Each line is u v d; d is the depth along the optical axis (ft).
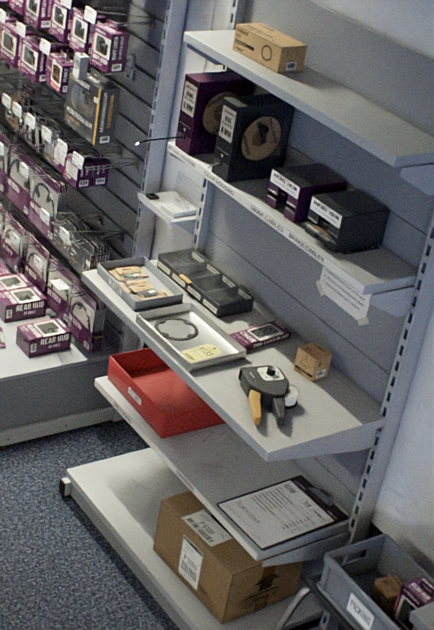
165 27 12.363
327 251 10.001
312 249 10.041
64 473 13.814
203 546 11.361
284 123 10.995
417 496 10.597
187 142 11.383
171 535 11.825
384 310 9.802
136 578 12.426
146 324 11.116
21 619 11.621
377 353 10.585
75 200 14.696
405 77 9.695
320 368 10.805
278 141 11.108
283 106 10.882
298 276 11.371
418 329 10.074
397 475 10.785
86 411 14.523
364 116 9.709
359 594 9.822
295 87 10.103
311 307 11.281
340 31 10.266
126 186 13.585
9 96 14.612
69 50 13.759
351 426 10.272
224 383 10.578
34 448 14.145
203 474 11.516
